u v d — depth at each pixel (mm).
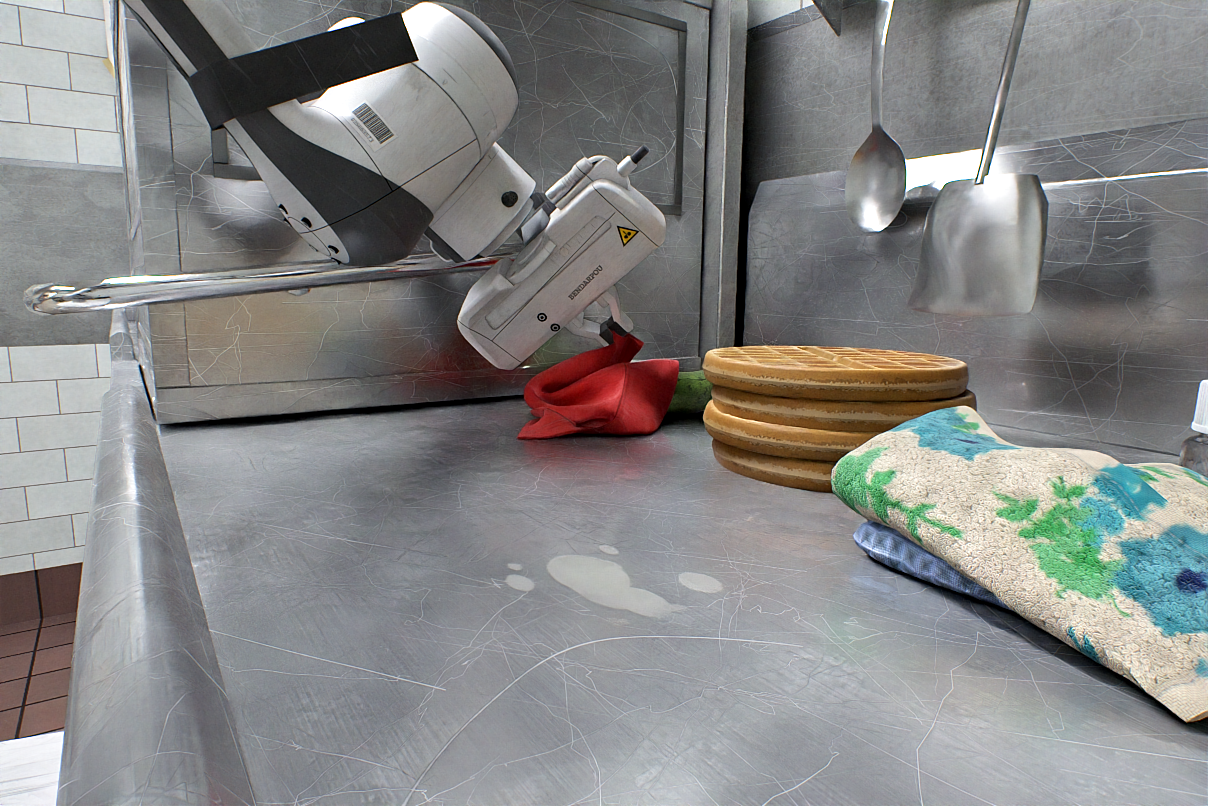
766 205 865
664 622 263
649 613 270
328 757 185
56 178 1977
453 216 550
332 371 666
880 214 715
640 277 848
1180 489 261
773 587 295
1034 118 632
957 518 274
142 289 555
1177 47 543
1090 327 582
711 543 345
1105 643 221
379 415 674
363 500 405
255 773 179
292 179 410
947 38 691
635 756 188
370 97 422
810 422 431
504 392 765
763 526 370
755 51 894
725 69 843
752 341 896
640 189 831
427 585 292
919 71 717
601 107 787
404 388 703
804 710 209
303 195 414
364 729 197
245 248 612
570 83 762
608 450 535
